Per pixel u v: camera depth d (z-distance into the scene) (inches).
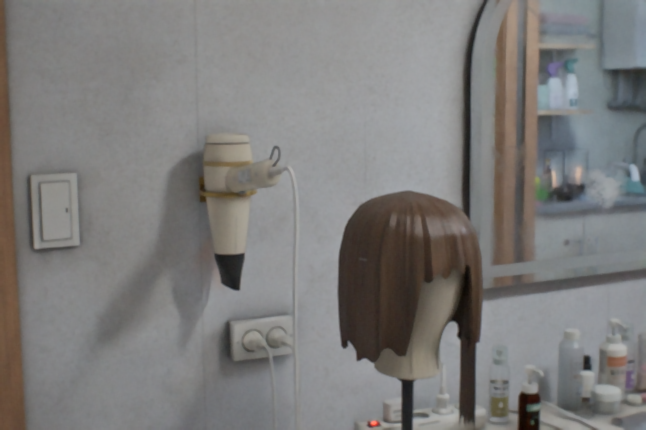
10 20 58.33
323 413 71.24
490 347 77.34
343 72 68.69
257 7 65.26
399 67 70.65
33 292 60.87
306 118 67.84
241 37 65.01
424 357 55.69
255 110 66.08
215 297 66.39
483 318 76.69
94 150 61.54
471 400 59.55
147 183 63.33
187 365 66.06
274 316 67.98
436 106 72.44
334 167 69.26
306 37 67.11
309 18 67.05
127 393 64.39
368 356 54.44
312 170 68.52
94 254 62.32
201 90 64.22
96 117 61.35
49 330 61.59
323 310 70.22
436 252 52.46
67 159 60.85
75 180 60.93
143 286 64.03
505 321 77.70
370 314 53.79
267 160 56.37
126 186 62.73
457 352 75.96
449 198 73.92
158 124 63.19
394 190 71.68
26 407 61.50
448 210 54.35
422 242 52.57
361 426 68.82
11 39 58.49
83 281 62.21
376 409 73.24
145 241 63.73
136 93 62.31
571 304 80.58
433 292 53.58
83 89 60.78
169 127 63.54
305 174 68.31
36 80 59.43
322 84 68.08
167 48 62.86
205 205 65.29
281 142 67.21
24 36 58.80
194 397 66.56
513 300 77.81
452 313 55.33
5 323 59.89
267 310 68.24
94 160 61.61
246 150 61.94
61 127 60.45
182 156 64.17
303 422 70.58
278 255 68.12
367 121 70.01
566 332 75.89
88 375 63.07
